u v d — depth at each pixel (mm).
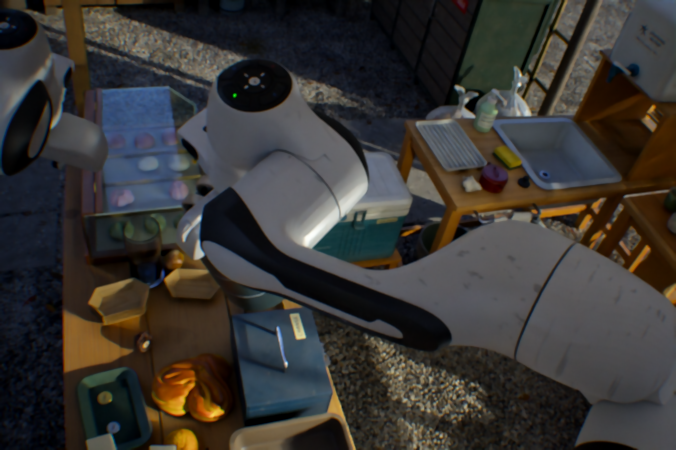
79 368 1059
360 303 463
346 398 2078
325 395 1057
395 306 453
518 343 449
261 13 4032
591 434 440
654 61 1947
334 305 480
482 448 2057
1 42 555
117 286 1168
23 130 578
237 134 538
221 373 1084
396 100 3556
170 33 3608
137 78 3185
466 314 447
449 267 456
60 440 1726
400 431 2023
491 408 2174
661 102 1992
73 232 1285
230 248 500
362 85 3602
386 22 4028
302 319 1160
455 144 2089
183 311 1207
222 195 526
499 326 443
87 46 3323
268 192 521
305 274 480
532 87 4070
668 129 2027
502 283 439
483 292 442
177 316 1195
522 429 2128
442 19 3314
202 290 1255
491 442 2066
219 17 3881
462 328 454
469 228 2870
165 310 1198
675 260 1871
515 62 3331
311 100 3401
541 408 2216
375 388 2139
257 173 538
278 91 526
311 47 3816
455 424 2107
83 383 1025
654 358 399
